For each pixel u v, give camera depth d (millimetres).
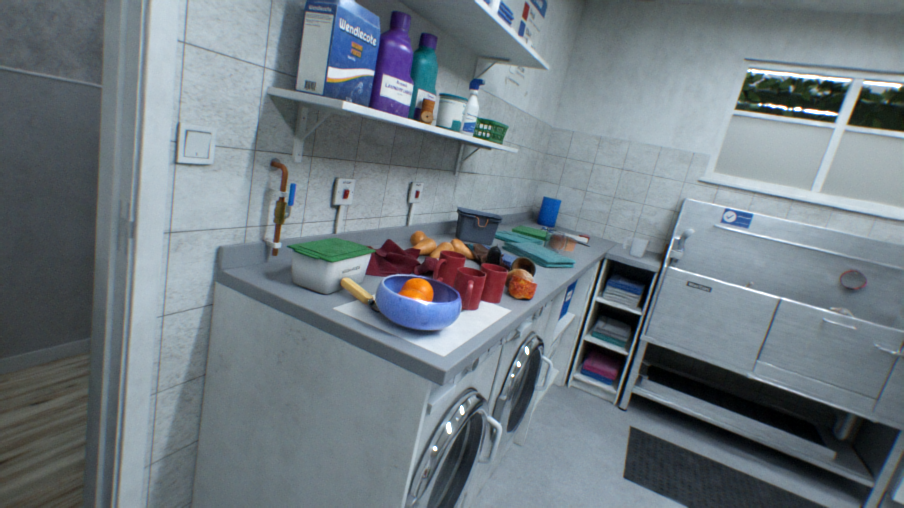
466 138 1640
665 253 2842
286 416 1091
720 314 2467
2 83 1704
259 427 1138
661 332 2607
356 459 1007
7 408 1777
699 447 2558
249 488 1179
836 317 2250
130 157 925
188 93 972
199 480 1271
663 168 3098
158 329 1066
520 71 2542
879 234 2644
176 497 1255
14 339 1960
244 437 1168
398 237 1848
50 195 1925
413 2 1466
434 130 1428
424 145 1868
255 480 1165
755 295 2388
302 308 1032
